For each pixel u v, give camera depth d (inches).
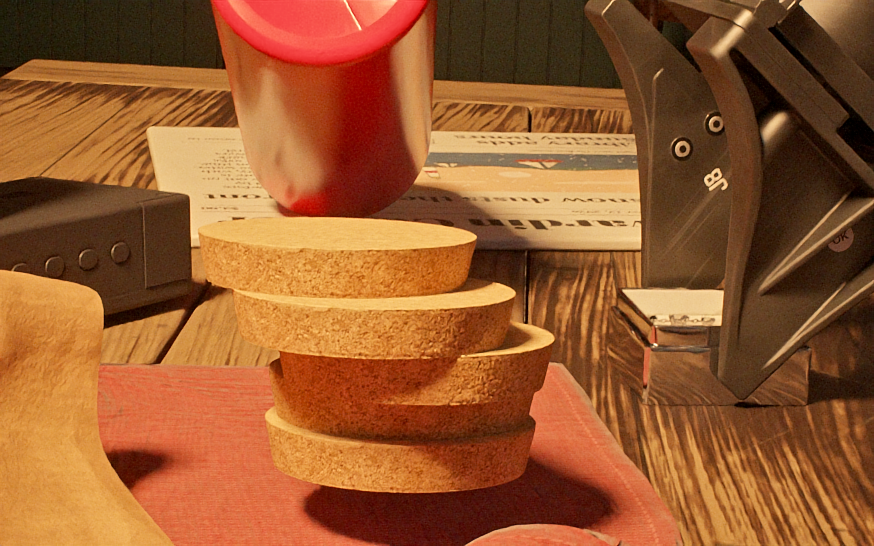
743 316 27.46
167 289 31.32
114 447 25.20
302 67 29.40
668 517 23.44
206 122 47.96
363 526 22.94
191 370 28.42
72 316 22.85
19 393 22.46
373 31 29.31
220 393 27.48
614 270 35.44
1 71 243.65
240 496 23.70
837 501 24.55
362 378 21.07
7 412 22.27
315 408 21.99
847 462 25.97
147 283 30.93
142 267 30.84
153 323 30.83
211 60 240.04
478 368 21.09
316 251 20.94
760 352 27.67
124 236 30.47
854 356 30.78
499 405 22.09
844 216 27.04
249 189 39.42
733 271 27.17
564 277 34.80
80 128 46.45
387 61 29.91
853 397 28.73
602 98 54.10
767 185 27.02
